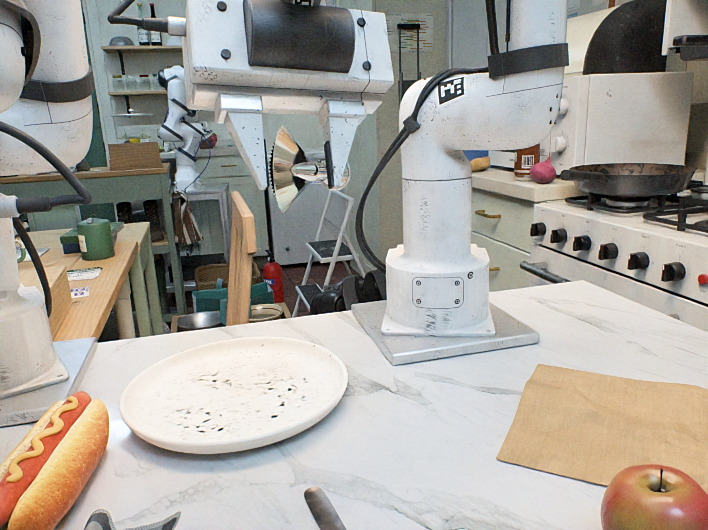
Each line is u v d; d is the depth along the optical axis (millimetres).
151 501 398
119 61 4065
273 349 618
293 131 4517
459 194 618
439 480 407
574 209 1321
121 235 1965
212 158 3846
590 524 358
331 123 375
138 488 413
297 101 374
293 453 447
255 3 330
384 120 3166
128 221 2958
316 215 4111
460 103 568
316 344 659
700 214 1201
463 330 633
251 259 1237
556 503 378
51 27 475
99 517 345
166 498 400
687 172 1190
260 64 341
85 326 1032
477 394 527
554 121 560
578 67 1466
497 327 651
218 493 403
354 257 2570
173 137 3274
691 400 488
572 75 1496
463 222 630
